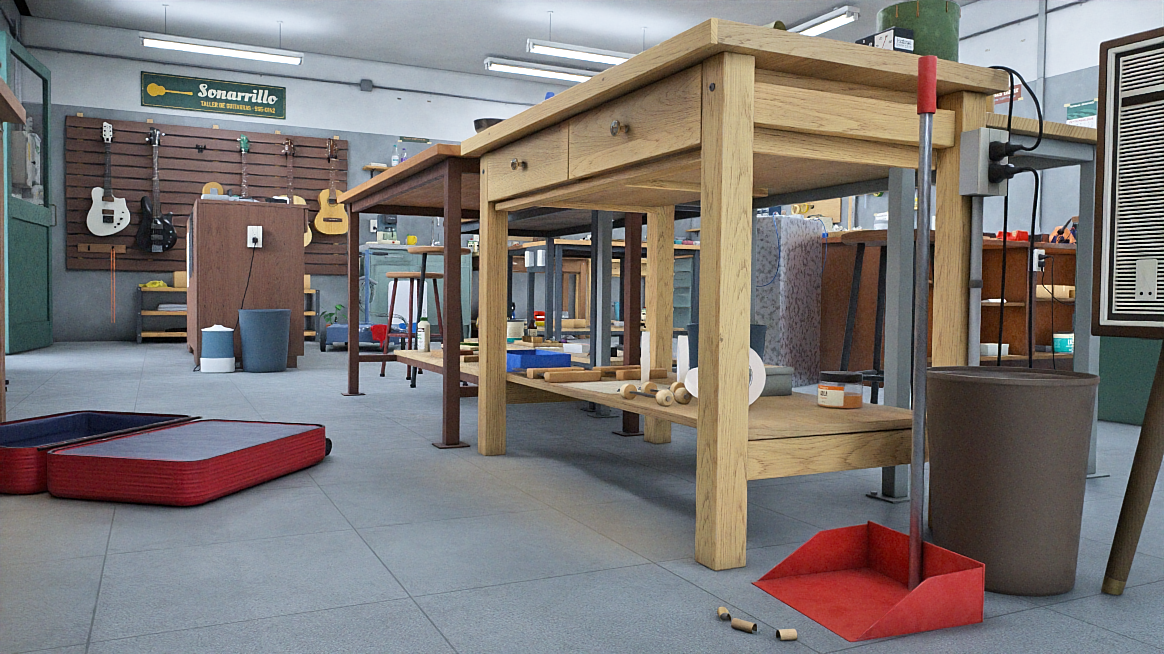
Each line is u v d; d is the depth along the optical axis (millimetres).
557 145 1915
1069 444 1261
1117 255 1278
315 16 7146
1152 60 1232
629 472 2152
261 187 8033
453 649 1062
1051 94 6054
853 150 1551
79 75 7402
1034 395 1248
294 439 2071
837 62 1413
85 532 1558
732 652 1063
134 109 7591
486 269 2332
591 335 3310
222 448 1894
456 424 2487
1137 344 3102
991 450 1276
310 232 8089
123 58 7527
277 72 8096
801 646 1084
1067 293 5014
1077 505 1286
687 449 2491
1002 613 1208
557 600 1238
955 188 1601
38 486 1834
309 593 1254
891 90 1586
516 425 2915
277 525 1621
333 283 8382
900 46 1538
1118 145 1273
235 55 7173
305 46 8015
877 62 1450
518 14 7034
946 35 1557
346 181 8404
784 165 1714
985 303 4638
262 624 1135
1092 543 1565
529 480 2044
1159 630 1152
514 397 2397
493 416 2353
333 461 2248
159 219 7567
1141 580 1359
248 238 4910
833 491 1966
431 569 1371
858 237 2352
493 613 1184
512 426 2891
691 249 6906
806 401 1808
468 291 8498
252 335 4723
